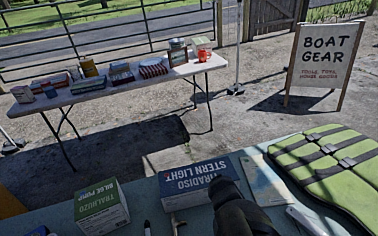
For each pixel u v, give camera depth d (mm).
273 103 2582
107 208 608
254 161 828
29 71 4823
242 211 271
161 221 677
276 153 792
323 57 2176
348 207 600
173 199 661
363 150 752
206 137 2207
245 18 4432
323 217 629
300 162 742
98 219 616
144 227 654
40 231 654
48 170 2078
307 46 2194
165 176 710
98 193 648
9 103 3501
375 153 731
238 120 2383
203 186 660
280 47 4184
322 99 2529
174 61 1894
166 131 2372
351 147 770
